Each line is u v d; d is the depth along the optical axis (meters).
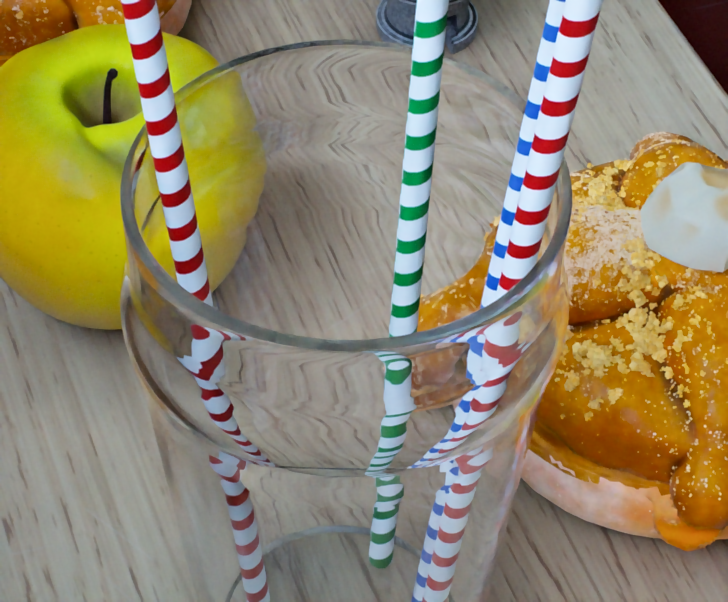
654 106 0.616
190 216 0.387
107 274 0.499
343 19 0.642
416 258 0.419
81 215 0.489
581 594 0.491
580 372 0.482
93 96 0.513
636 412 0.475
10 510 0.505
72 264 0.497
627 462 0.483
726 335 0.474
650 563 0.497
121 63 0.512
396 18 0.627
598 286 0.483
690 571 0.496
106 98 0.506
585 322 0.490
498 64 0.628
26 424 0.524
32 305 0.553
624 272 0.482
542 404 0.488
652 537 0.498
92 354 0.542
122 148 0.492
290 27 0.638
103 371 0.537
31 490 0.509
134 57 0.360
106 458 0.517
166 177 0.379
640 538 0.503
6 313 0.551
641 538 0.503
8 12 0.580
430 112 0.395
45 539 0.499
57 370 0.537
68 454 0.518
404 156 0.404
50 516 0.504
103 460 0.517
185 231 0.389
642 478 0.490
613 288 0.484
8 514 0.504
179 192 0.382
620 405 0.476
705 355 0.473
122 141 0.492
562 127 0.353
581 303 0.485
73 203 0.488
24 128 0.494
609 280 0.483
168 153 0.375
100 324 0.524
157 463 0.516
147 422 0.526
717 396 0.473
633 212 0.494
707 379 0.473
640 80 0.624
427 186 0.408
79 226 0.490
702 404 0.474
